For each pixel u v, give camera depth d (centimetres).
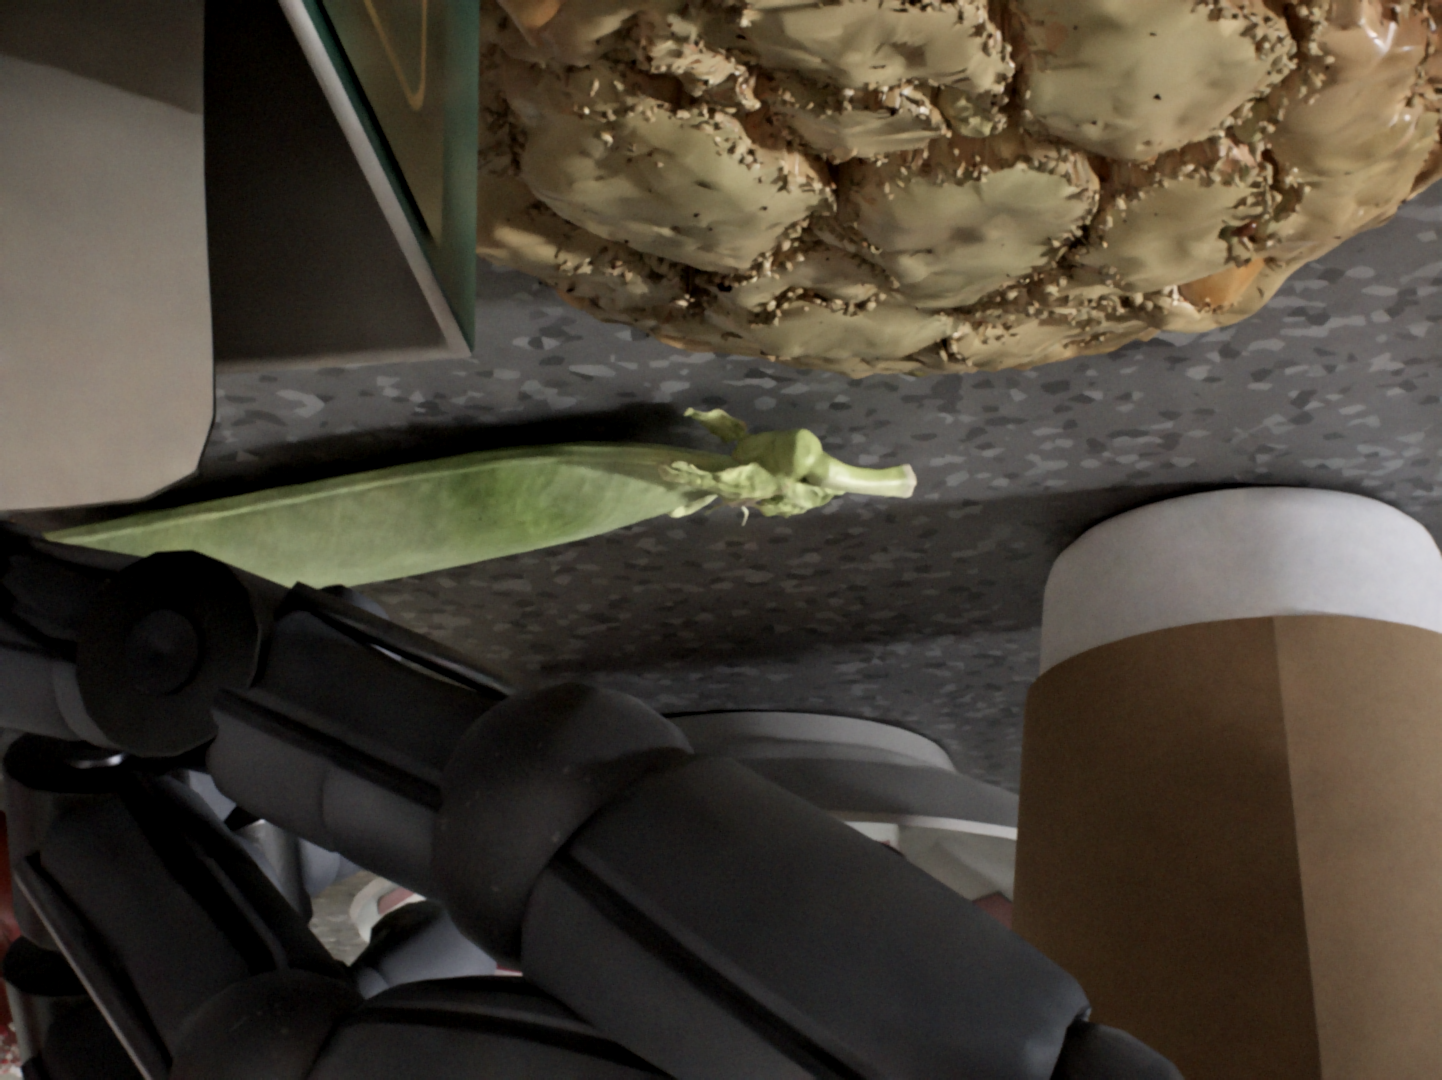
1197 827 28.0
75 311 12.0
